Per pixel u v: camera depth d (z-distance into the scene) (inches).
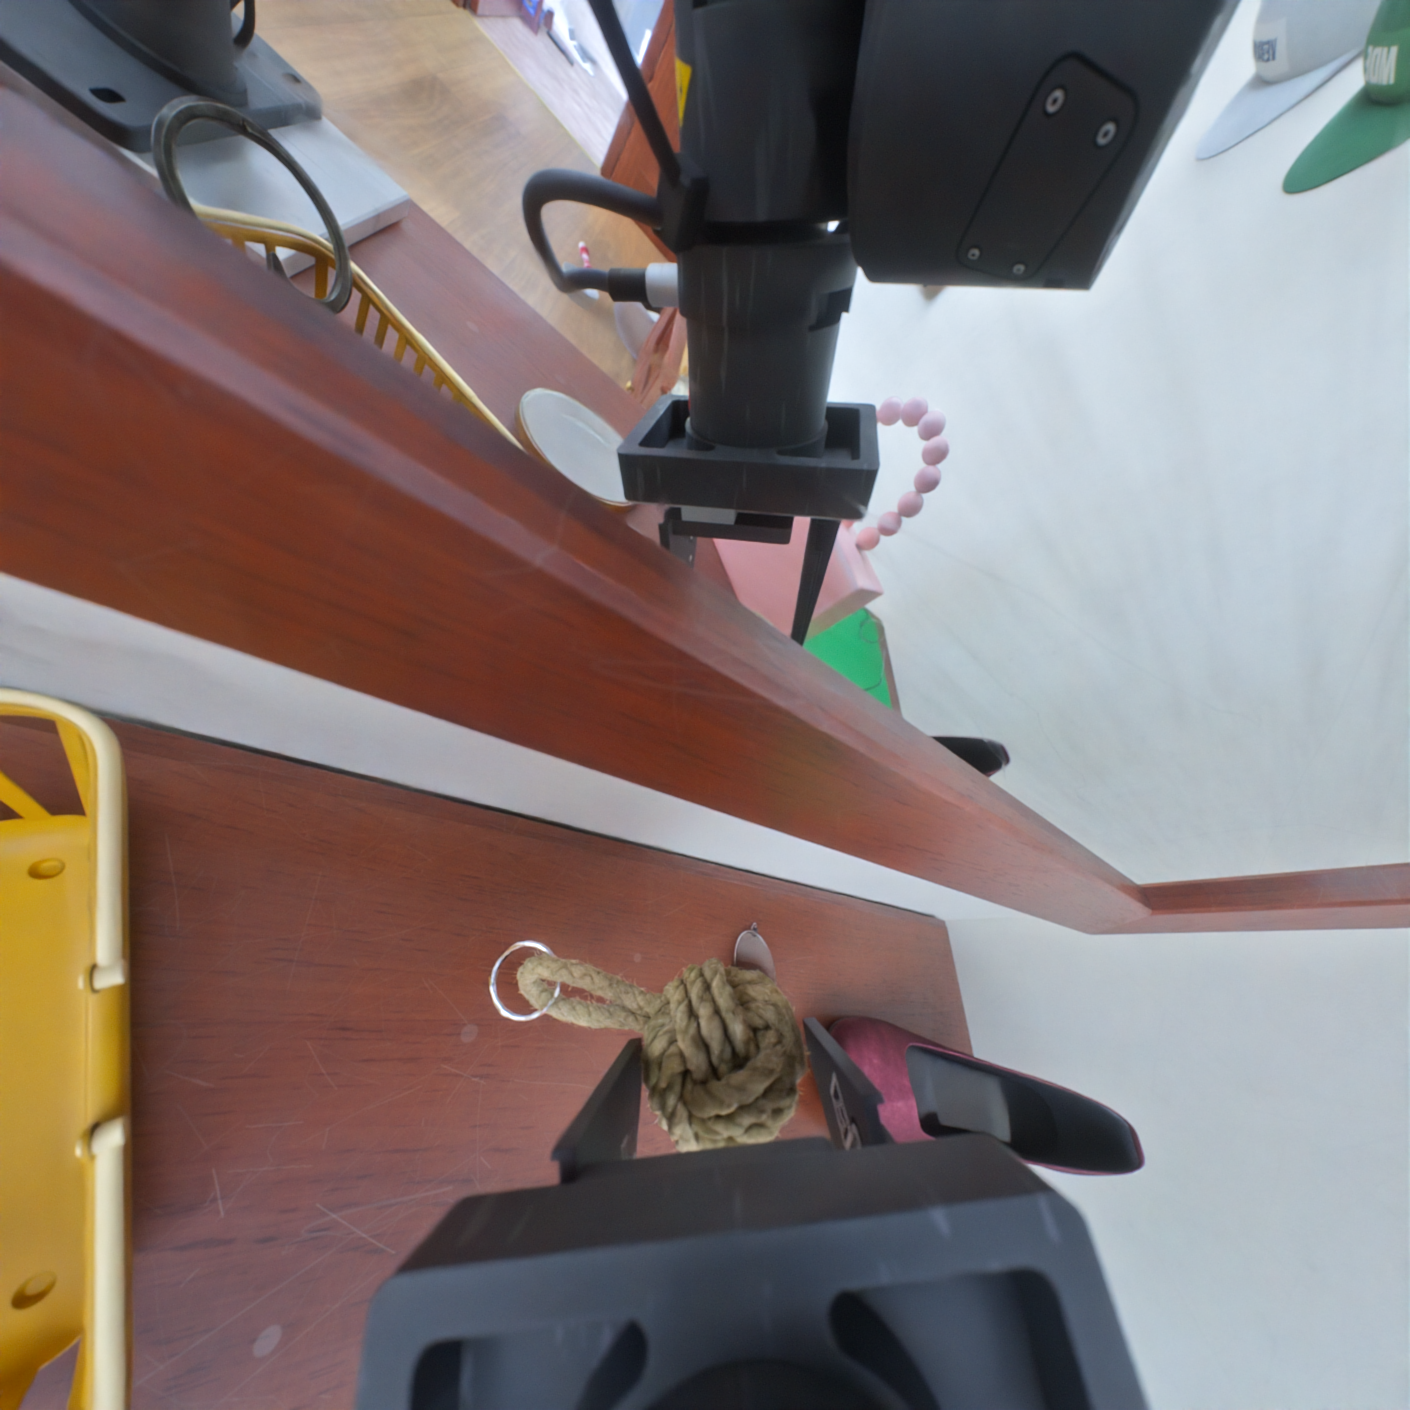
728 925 12.07
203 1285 5.15
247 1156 5.67
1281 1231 12.44
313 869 7.05
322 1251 5.78
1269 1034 13.72
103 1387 3.03
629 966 9.85
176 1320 4.97
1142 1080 15.33
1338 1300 11.51
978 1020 19.48
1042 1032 17.74
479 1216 2.77
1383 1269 11.23
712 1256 2.35
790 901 14.02
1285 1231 12.39
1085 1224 2.35
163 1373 4.82
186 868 6.20
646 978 10.00
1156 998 15.75
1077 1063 16.68
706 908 11.79
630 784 8.08
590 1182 3.00
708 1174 2.93
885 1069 11.72
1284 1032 13.53
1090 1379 2.13
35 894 5.26
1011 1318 2.58
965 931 21.10
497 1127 7.38
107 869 3.80
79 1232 4.70
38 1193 4.65
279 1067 6.10
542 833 9.75
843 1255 2.33
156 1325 4.89
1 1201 4.52
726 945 11.78
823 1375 2.17
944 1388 2.48
